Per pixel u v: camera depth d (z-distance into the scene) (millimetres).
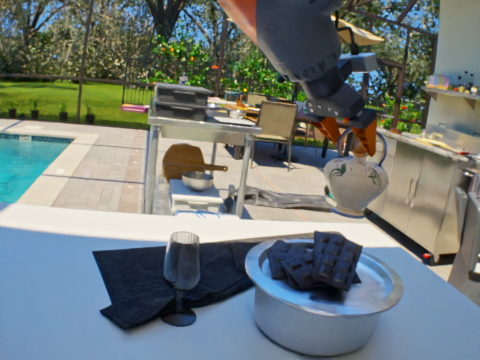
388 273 670
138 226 1029
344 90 545
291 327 582
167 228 1048
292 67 513
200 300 694
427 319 726
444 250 2822
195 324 651
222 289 749
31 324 544
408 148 3255
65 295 656
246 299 756
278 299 561
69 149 5053
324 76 532
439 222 2774
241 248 919
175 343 590
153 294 701
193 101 2250
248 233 1096
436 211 2825
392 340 651
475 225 1748
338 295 607
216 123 2296
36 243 823
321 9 454
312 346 576
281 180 5030
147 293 700
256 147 7169
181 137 2594
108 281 730
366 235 1196
